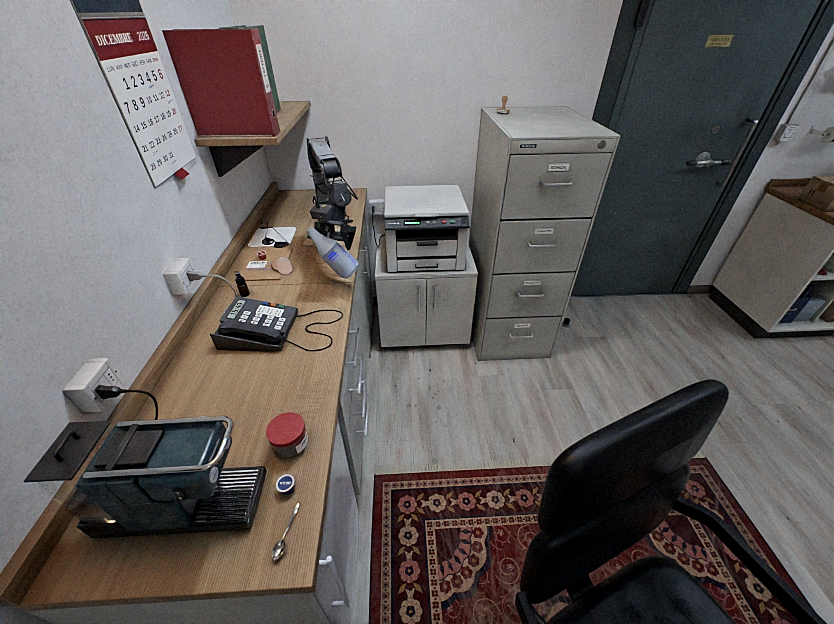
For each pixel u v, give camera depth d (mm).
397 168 2226
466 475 1793
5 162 714
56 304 808
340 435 1217
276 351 1185
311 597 767
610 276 2798
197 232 1383
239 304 1272
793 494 1722
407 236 1983
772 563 1503
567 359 2392
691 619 939
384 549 1549
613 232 2567
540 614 1380
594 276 2790
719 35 1892
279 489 817
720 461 1849
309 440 939
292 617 817
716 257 2744
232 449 921
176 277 1180
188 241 1322
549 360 2386
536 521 1631
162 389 1068
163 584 705
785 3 1827
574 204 1748
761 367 2331
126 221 1025
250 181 1900
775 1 1820
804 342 2503
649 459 715
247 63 1259
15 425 714
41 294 775
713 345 2485
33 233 763
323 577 912
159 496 671
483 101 2028
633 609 958
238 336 1186
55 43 829
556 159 1615
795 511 1664
